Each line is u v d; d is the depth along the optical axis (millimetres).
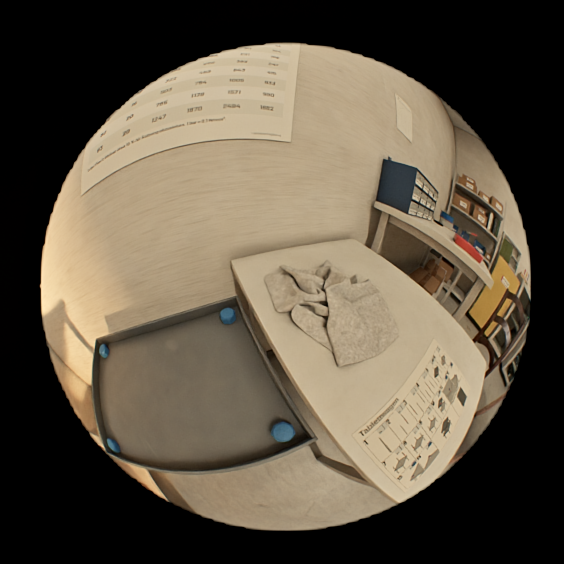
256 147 289
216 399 228
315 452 499
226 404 224
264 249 499
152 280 359
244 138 258
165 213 285
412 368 210
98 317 271
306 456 481
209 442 157
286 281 370
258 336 613
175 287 415
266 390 255
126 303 335
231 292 537
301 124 278
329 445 528
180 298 445
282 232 491
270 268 418
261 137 272
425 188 441
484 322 872
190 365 270
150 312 406
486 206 576
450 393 141
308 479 354
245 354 310
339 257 492
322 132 313
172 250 350
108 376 168
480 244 960
